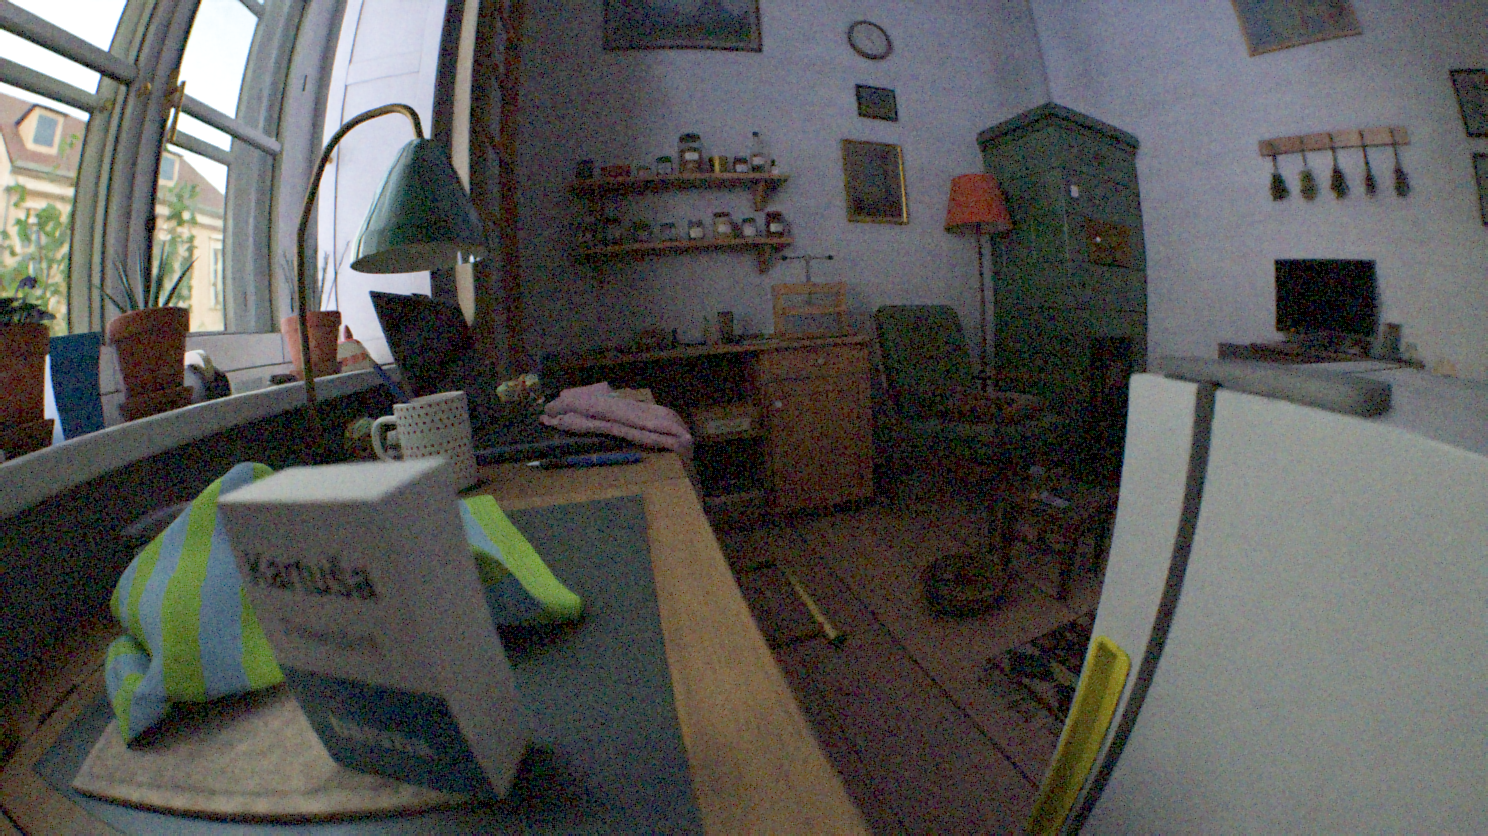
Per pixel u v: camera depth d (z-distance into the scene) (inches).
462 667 4.27
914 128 95.00
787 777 5.08
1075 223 81.24
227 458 18.11
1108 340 88.59
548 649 7.70
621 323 86.60
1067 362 86.94
